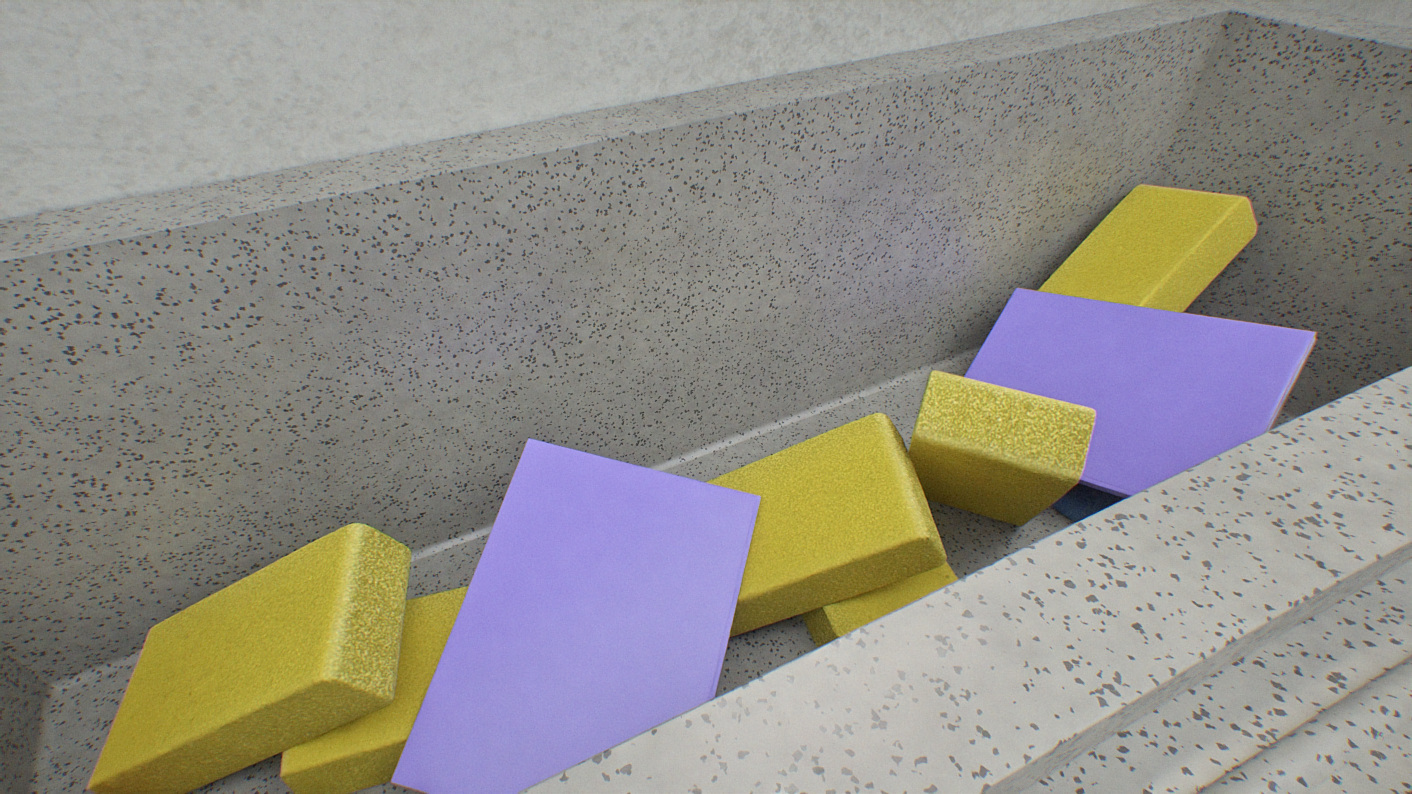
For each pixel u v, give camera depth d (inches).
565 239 20.10
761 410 27.84
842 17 22.24
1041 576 8.99
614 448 25.57
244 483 20.07
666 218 21.13
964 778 7.27
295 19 16.35
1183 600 8.72
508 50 18.66
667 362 24.34
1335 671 9.39
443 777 17.13
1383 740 8.64
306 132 17.76
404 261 18.47
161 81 15.99
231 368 18.10
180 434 18.50
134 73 15.72
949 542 24.31
